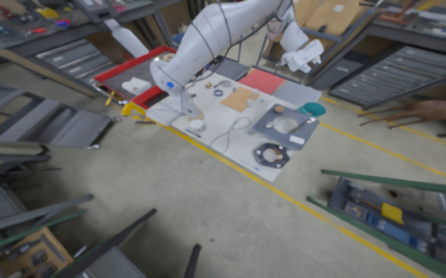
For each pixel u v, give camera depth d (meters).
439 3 0.938
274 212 1.060
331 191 1.142
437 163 1.275
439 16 0.831
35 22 0.870
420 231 0.858
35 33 0.798
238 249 0.944
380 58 1.179
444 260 0.789
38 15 0.909
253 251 0.940
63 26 0.846
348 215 0.881
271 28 0.357
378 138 1.407
